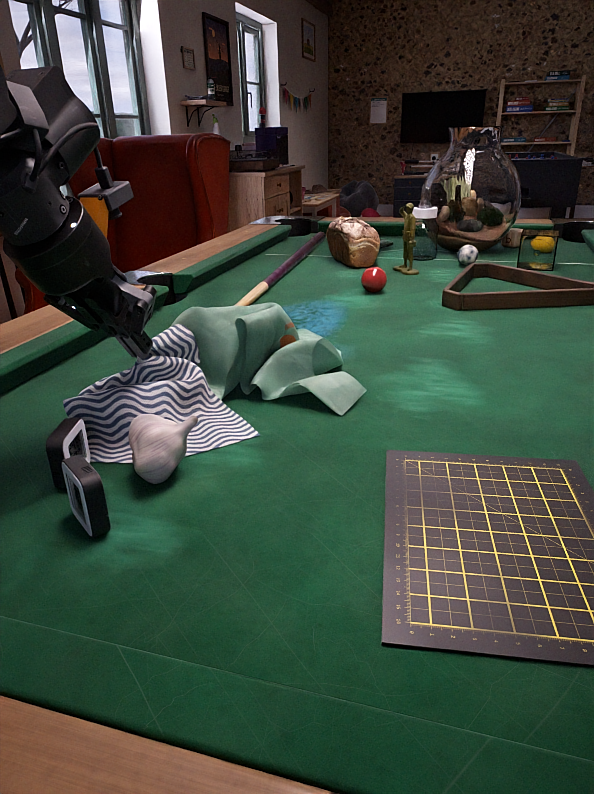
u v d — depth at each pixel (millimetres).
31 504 504
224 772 247
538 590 390
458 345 847
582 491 495
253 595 397
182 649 356
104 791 241
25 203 434
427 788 239
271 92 6010
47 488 526
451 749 253
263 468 548
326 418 641
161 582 411
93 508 443
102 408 585
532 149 7406
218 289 1199
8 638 317
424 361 792
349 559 428
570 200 3606
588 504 478
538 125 7282
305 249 1470
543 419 625
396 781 241
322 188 6897
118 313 554
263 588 403
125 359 831
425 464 542
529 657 341
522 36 6962
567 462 539
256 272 1339
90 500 439
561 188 3593
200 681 288
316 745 257
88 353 859
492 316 974
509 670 336
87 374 781
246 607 387
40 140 424
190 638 364
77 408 584
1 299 2691
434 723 265
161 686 286
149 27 3761
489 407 655
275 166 4797
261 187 4551
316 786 244
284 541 449
